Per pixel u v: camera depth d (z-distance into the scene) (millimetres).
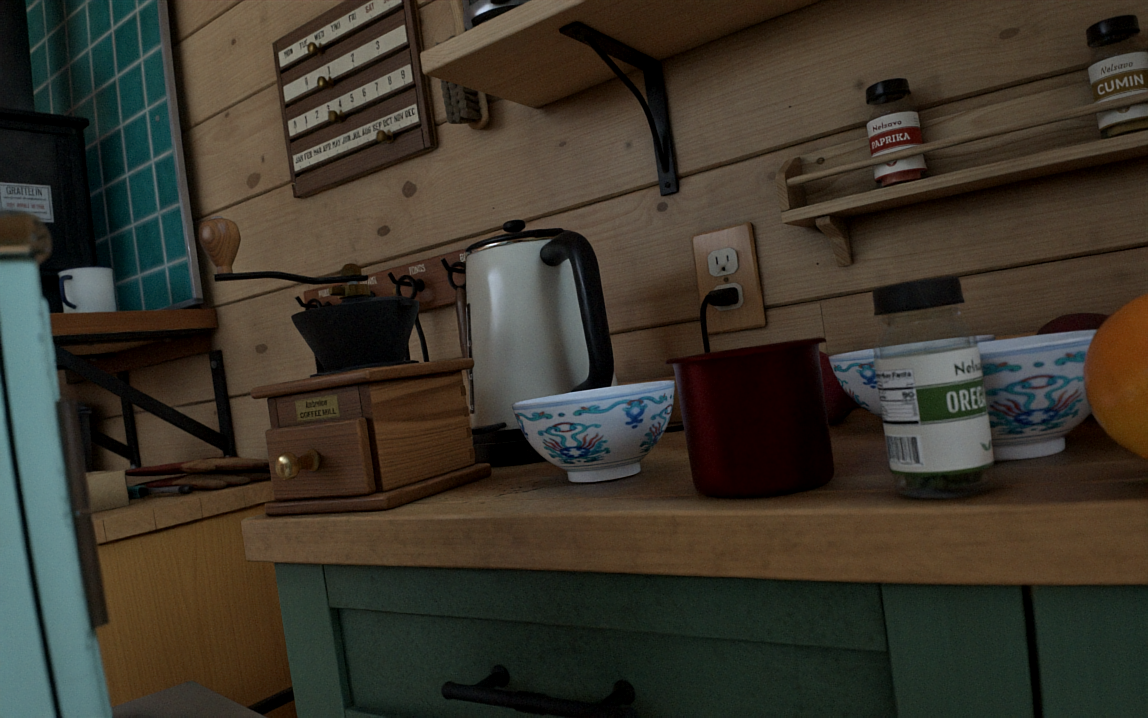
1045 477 379
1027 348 398
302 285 1326
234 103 1391
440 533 526
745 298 887
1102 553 318
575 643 502
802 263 859
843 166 762
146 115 1485
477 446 765
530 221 1058
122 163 1546
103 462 1755
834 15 820
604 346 702
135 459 1654
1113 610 332
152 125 1476
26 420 212
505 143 1067
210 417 1504
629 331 1005
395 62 1145
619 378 997
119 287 1585
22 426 212
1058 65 711
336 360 637
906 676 383
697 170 919
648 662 473
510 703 491
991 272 761
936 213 782
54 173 1446
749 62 874
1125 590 328
